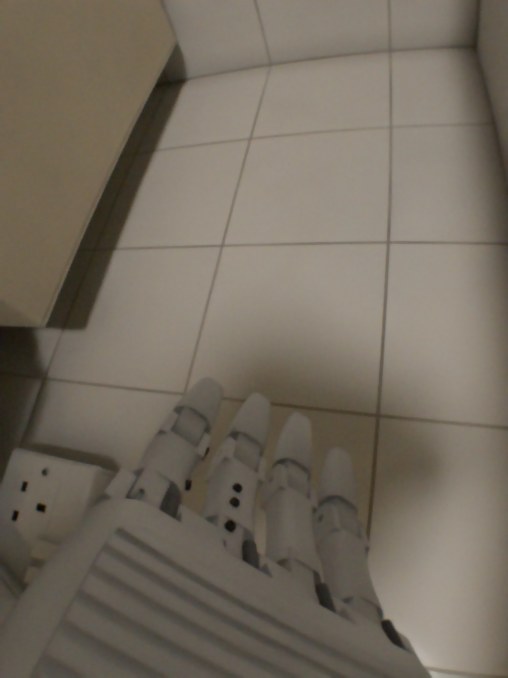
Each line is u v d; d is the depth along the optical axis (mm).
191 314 348
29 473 287
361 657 51
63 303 398
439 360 273
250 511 97
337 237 338
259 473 116
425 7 372
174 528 63
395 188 343
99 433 324
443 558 224
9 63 239
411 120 373
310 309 317
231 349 322
